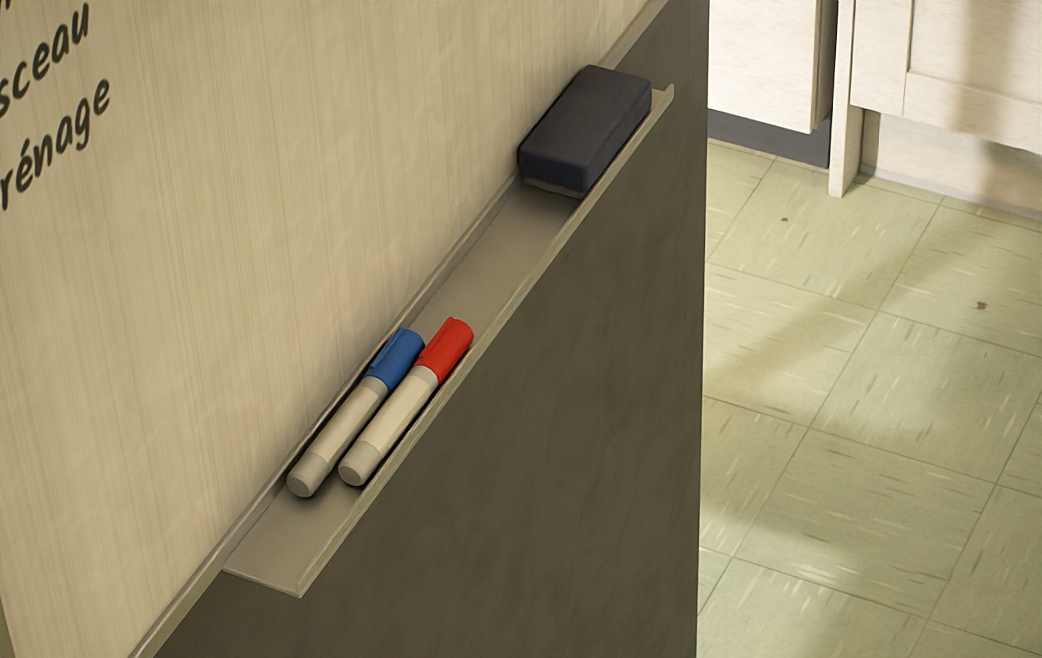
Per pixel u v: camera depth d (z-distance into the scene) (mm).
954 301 3172
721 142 3425
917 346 3112
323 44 1357
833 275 3216
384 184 1476
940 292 3186
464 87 1541
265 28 1294
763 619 2790
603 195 1851
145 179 1227
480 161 1595
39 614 1249
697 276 2109
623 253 1926
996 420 3012
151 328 1273
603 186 1649
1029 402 3033
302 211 1390
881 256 3241
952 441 2988
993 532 2876
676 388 2142
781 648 2758
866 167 3360
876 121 3308
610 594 2135
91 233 1195
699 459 2263
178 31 1216
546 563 1964
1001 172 3268
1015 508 2903
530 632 1975
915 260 3233
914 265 3226
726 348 3119
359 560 1629
